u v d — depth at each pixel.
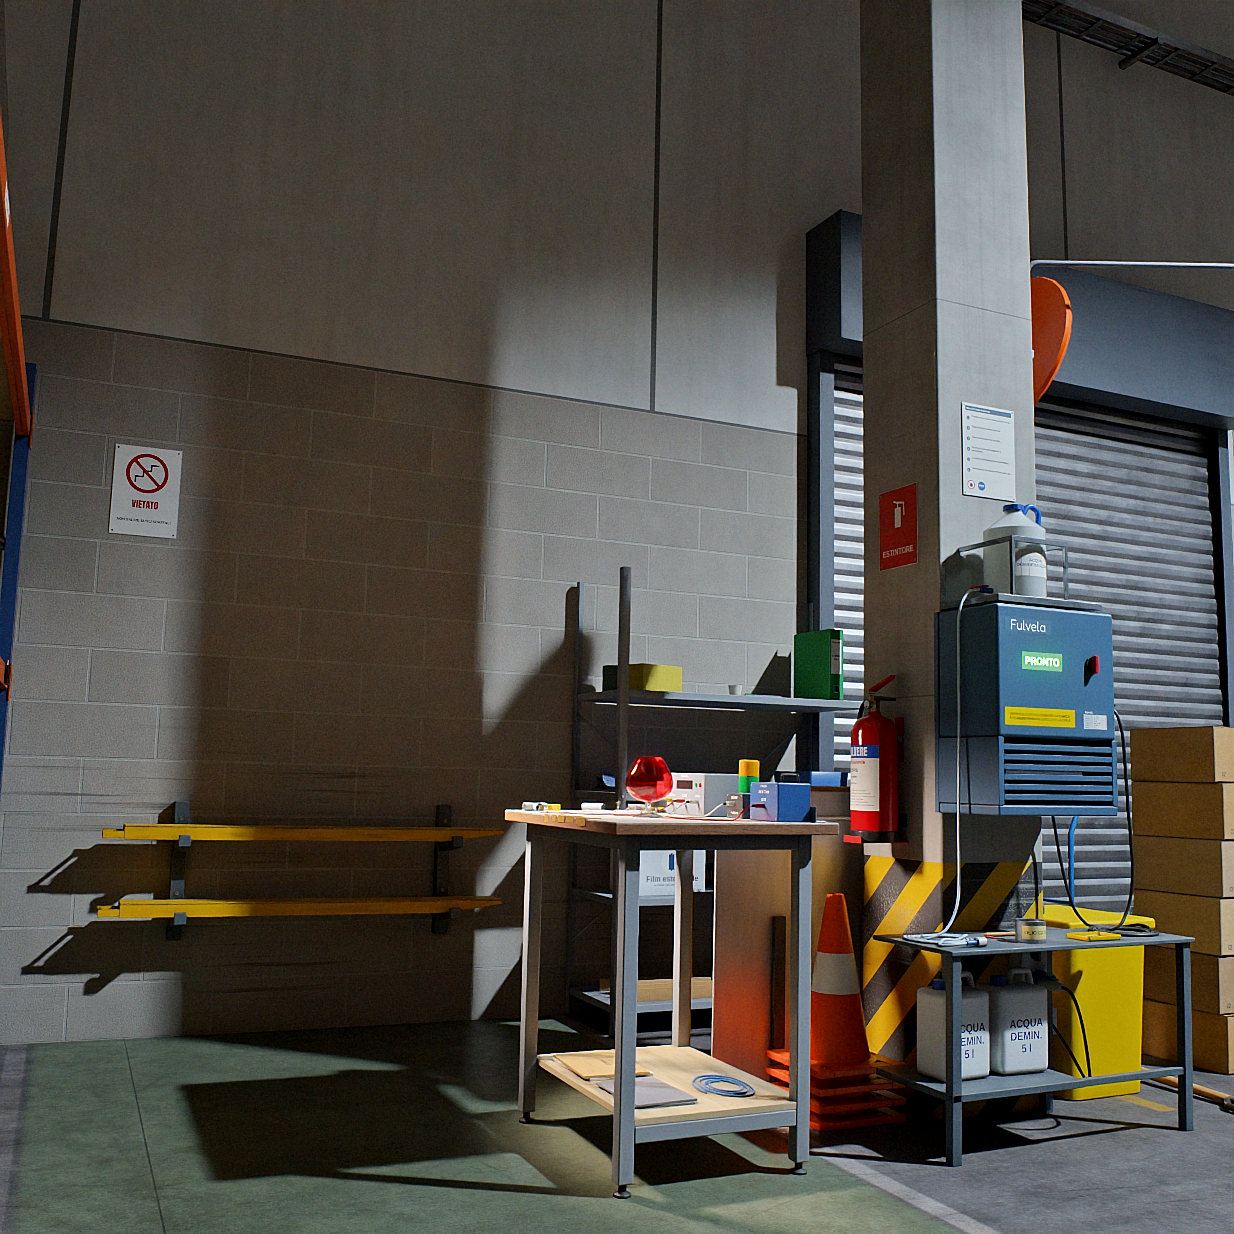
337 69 5.051
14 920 4.242
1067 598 3.620
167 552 4.582
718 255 5.725
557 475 5.271
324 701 4.765
